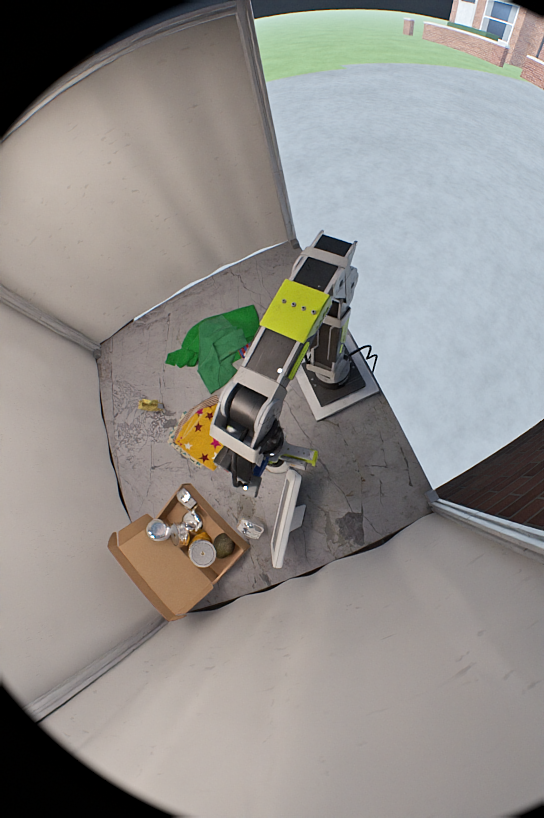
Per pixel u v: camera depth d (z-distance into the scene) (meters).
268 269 0.893
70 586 0.386
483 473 1.217
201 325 0.799
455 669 0.188
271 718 0.186
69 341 0.702
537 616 0.191
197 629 0.534
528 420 1.533
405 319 1.667
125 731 0.144
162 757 0.114
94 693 0.226
